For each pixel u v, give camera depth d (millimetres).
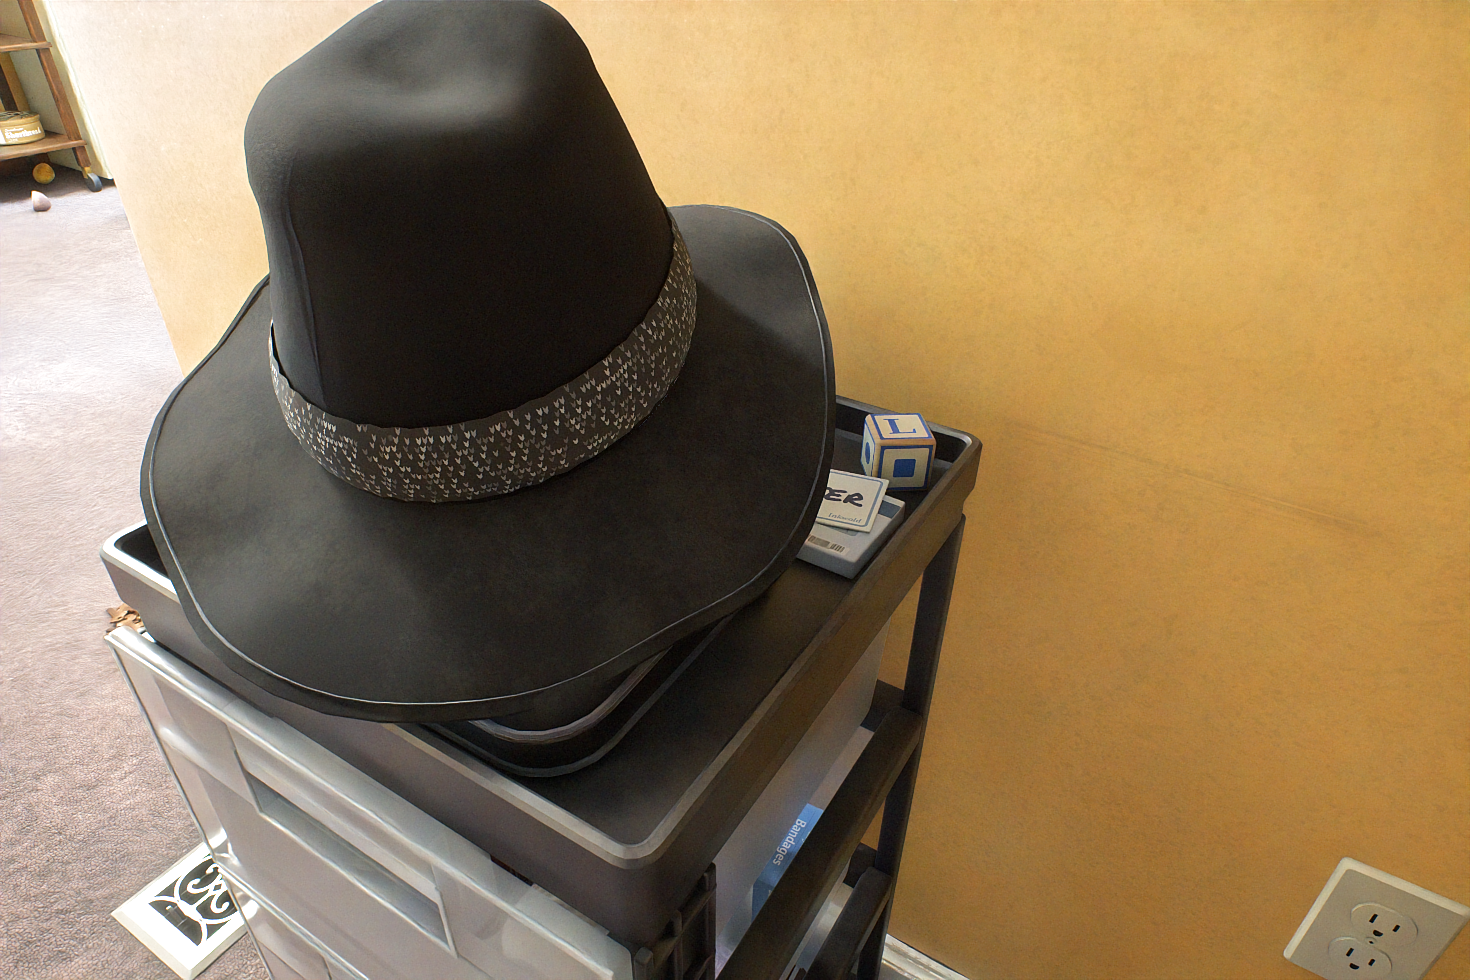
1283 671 549
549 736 333
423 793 365
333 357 321
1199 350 490
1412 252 421
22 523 1557
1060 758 672
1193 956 694
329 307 308
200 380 432
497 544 357
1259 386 482
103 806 1089
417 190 286
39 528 1546
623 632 349
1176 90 440
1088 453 550
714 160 592
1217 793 614
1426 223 413
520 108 303
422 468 342
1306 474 490
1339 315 448
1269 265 454
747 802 372
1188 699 592
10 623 1350
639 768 356
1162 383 508
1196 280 475
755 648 413
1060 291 514
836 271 583
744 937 502
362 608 342
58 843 1046
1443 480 457
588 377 347
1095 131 467
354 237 291
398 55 327
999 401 565
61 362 2069
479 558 354
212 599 349
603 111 333
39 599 1395
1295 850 603
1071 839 704
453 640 338
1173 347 496
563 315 330
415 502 363
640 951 328
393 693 325
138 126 926
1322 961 626
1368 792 556
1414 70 391
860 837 578
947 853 788
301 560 354
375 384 324
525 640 344
